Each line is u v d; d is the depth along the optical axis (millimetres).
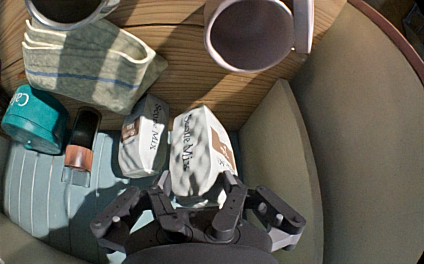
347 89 156
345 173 160
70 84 174
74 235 246
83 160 244
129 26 147
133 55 169
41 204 247
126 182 346
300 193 183
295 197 192
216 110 344
